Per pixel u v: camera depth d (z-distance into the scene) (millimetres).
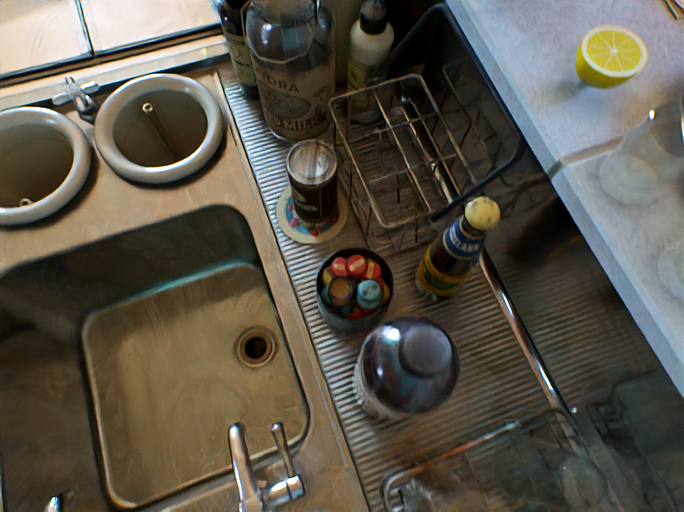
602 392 515
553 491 581
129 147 791
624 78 407
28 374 691
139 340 874
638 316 392
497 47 465
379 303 586
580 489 582
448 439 599
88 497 731
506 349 641
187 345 873
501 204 587
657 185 414
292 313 653
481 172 609
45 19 781
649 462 480
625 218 402
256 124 759
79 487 718
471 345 641
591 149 427
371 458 589
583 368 534
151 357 864
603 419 532
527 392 621
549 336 583
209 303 901
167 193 715
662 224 401
